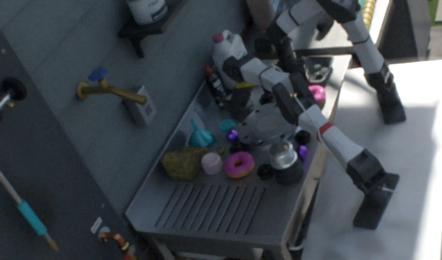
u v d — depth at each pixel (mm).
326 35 2484
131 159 2004
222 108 2017
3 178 1436
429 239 1532
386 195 1662
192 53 2321
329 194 1774
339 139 1665
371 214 1650
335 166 1853
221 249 1908
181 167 2039
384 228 1610
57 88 1704
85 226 1761
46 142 1630
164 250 2056
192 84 2328
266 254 2588
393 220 1620
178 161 2028
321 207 1746
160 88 2141
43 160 1620
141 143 2052
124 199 1962
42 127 1618
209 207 1960
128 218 1948
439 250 1496
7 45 1512
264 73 1798
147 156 2075
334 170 1841
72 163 1718
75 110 1773
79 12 1778
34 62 1623
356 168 1611
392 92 1923
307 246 1655
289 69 2054
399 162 1773
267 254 2586
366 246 1586
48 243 1571
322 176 1839
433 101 1920
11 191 1458
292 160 1867
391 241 1570
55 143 1660
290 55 2021
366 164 1615
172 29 2203
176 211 1988
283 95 1715
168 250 2076
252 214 1865
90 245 1778
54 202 1652
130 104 1953
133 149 2016
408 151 1794
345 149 1647
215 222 1891
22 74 1557
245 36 2703
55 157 1660
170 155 2066
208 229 2049
